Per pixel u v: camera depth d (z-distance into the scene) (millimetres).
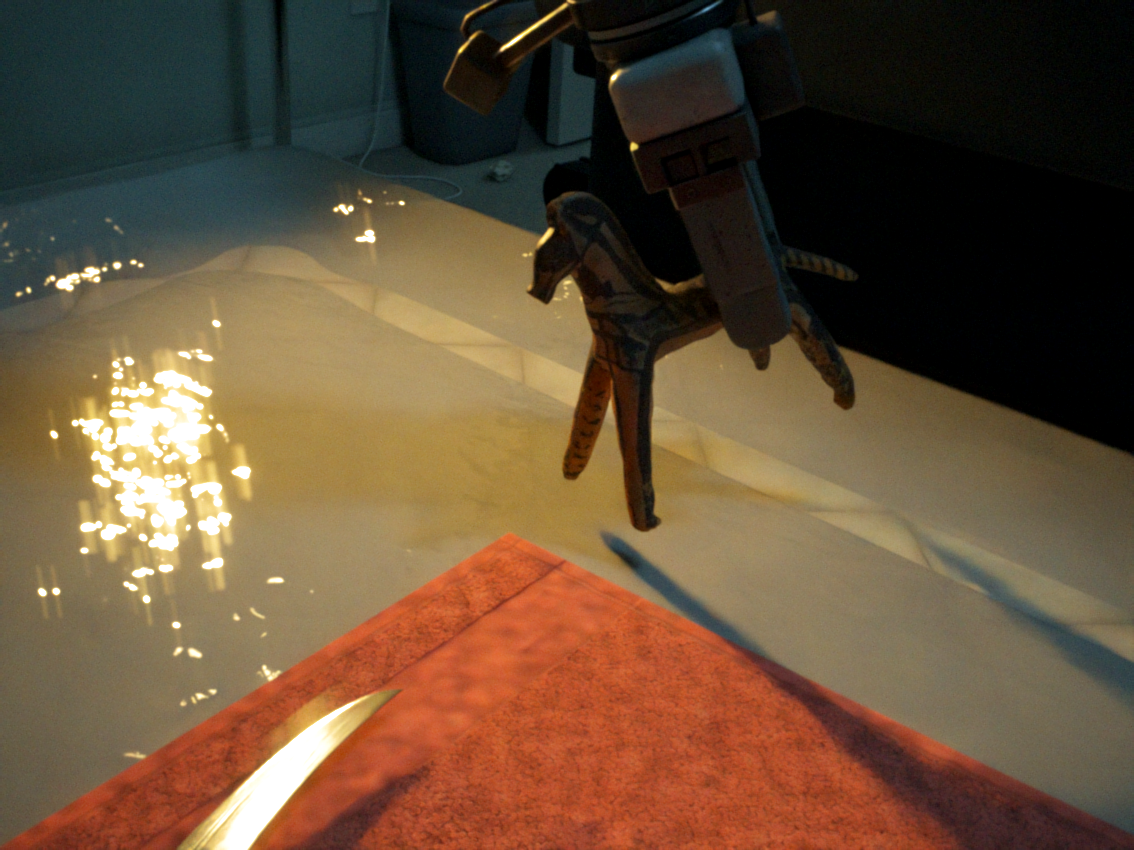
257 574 571
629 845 438
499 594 558
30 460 641
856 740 491
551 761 471
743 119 528
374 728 481
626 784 464
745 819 452
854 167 901
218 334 780
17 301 803
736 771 473
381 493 635
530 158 2916
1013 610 582
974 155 842
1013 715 519
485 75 580
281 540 595
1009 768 492
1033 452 864
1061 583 604
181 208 964
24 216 2324
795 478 673
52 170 2344
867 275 921
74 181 2373
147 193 2497
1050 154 751
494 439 689
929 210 874
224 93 2559
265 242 914
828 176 916
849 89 819
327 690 497
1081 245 814
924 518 647
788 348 966
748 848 440
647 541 613
